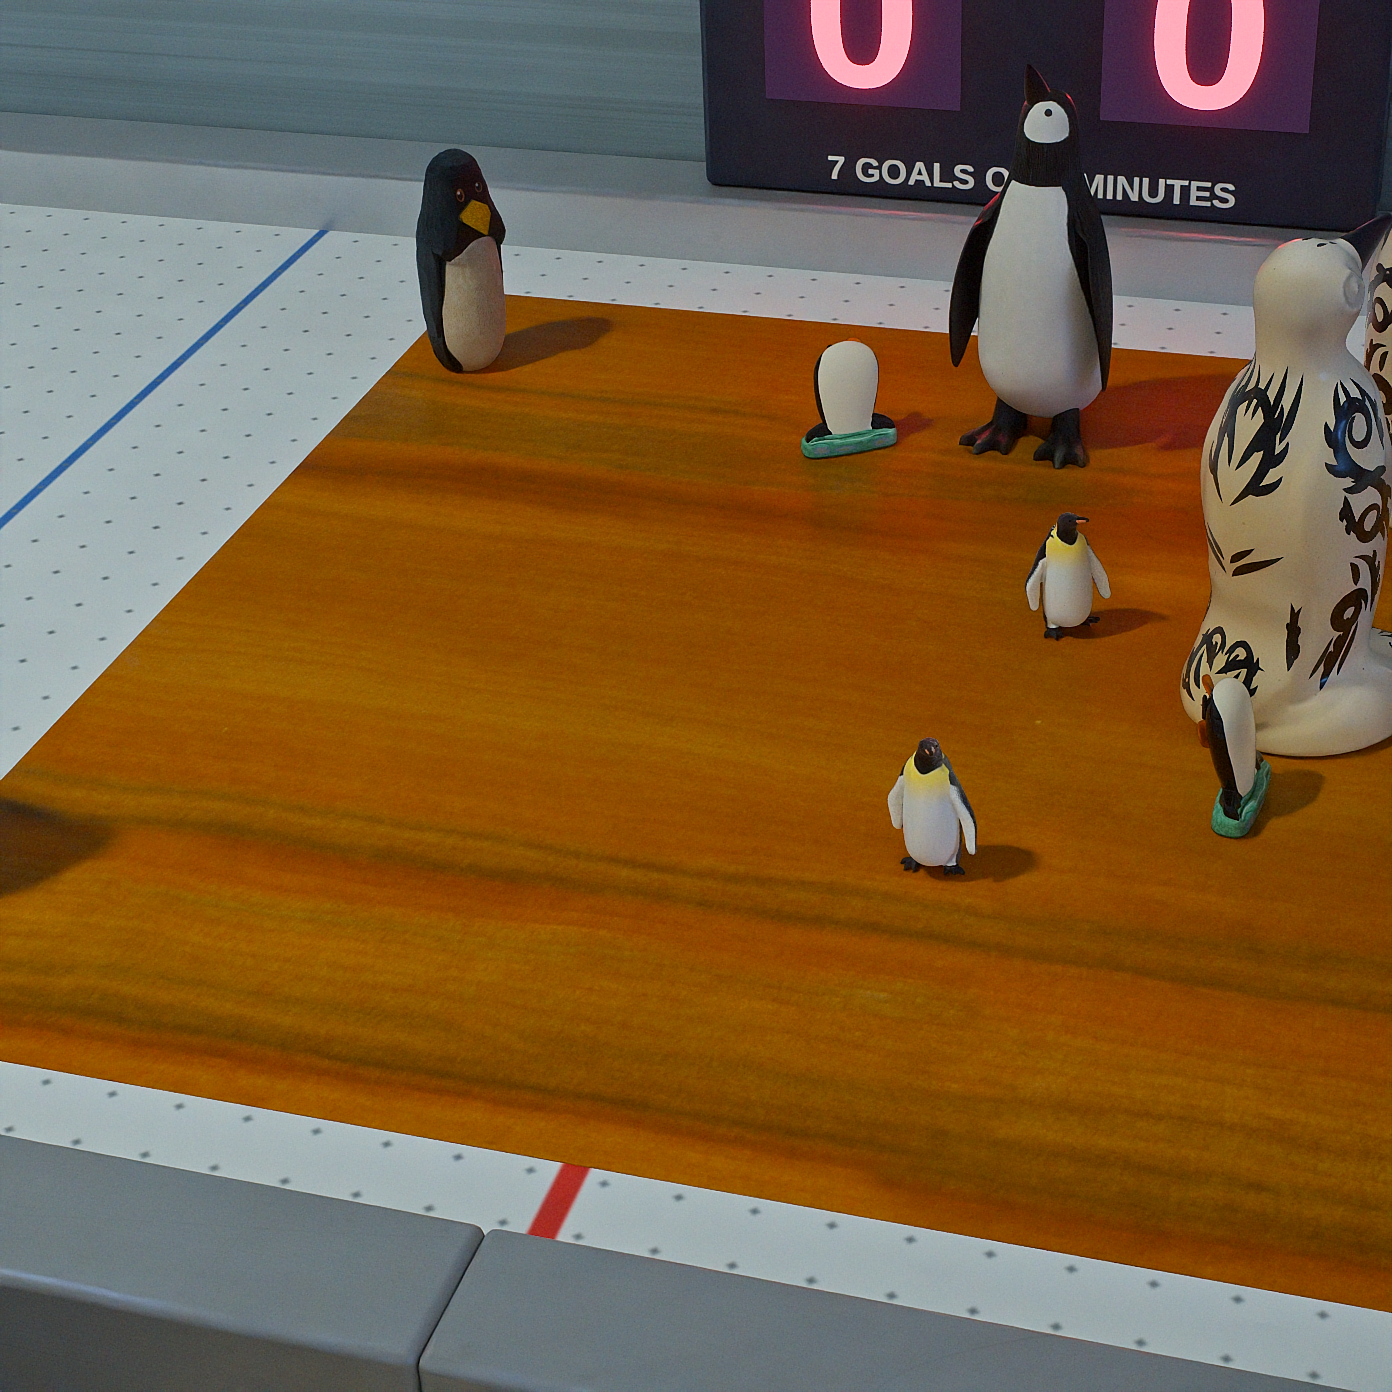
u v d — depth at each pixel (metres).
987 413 1.580
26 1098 1.075
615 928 1.157
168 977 1.139
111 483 1.546
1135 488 1.490
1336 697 1.245
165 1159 1.040
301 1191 1.021
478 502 1.506
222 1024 1.110
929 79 1.706
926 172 1.740
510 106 1.916
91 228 1.894
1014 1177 1.012
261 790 1.261
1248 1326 0.942
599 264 1.801
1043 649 1.344
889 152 1.740
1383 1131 1.026
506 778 1.262
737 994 1.114
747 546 1.450
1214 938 1.134
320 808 1.246
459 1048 1.091
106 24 1.979
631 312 1.728
